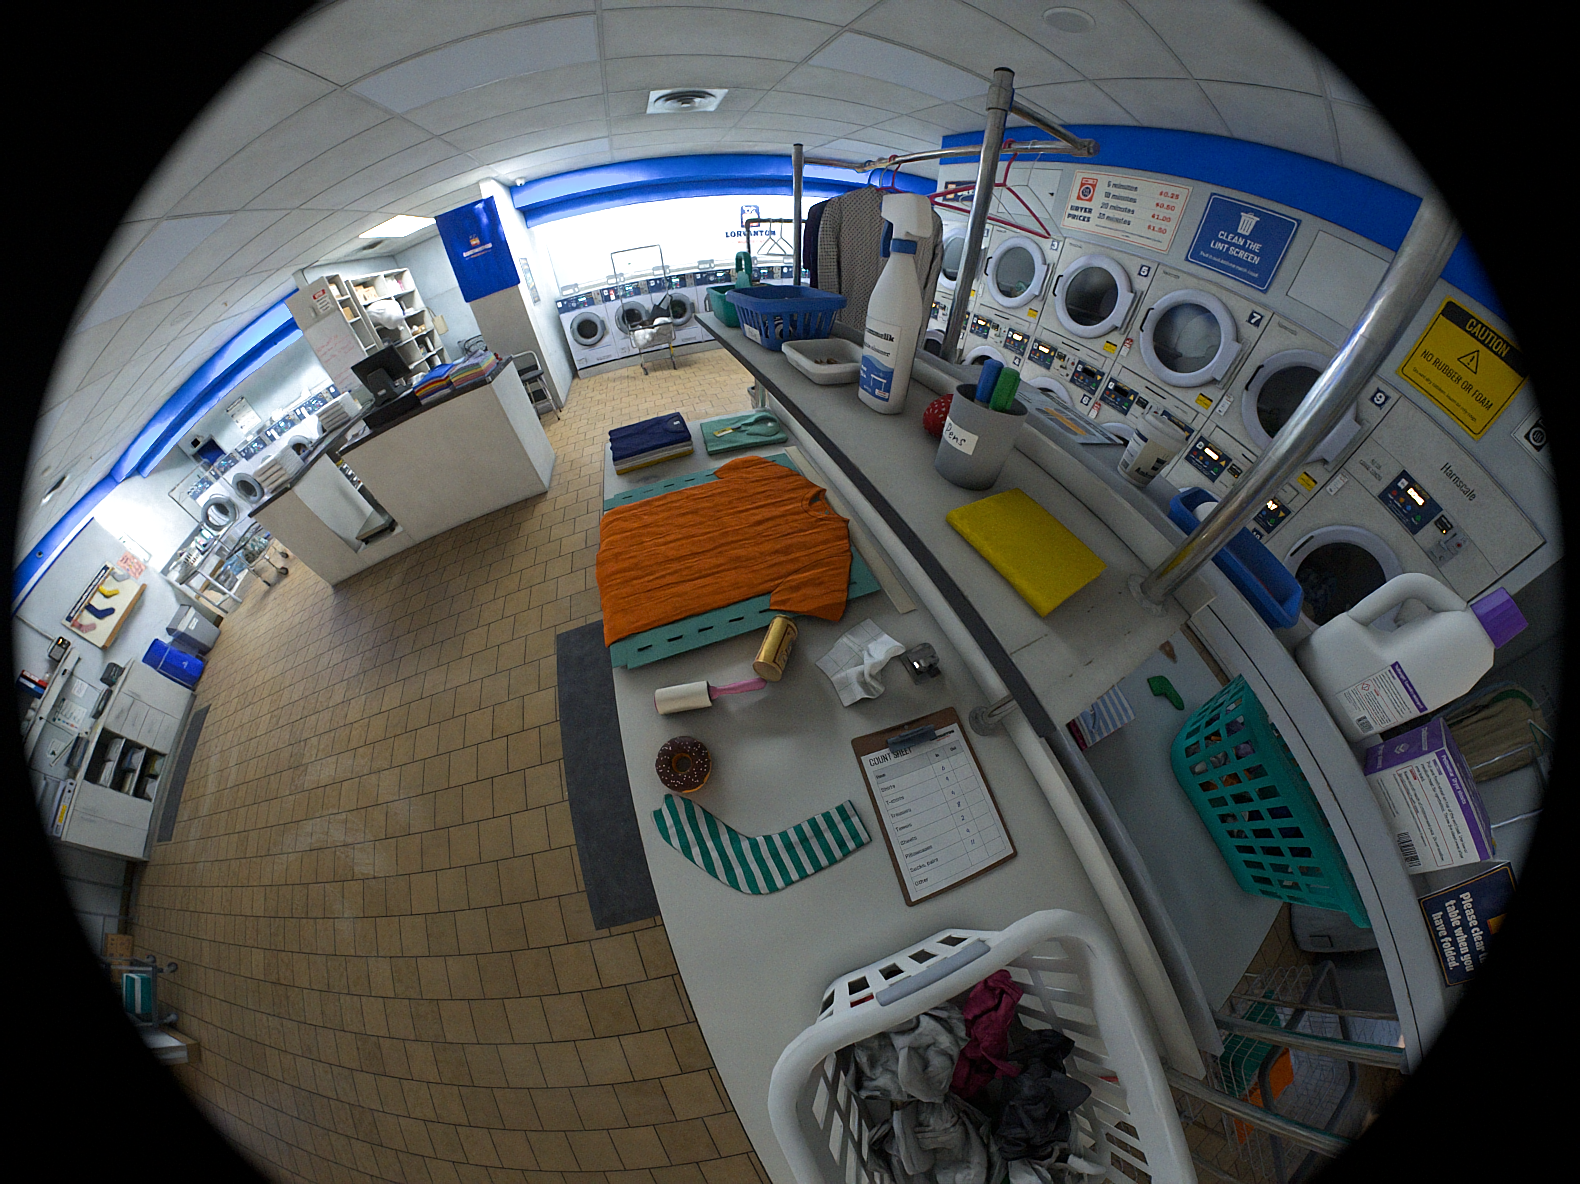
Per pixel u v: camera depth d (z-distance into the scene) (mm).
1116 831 449
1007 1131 131
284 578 2170
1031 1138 115
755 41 635
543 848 1173
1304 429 104
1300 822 246
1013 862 492
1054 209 1444
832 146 2335
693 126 1681
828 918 460
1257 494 153
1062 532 315
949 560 307
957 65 677
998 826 529
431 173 1031
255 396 2144
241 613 1856
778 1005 377
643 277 3959
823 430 445
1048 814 535
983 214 363
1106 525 350
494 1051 622
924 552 317
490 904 996
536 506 2499
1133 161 790
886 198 277
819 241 782
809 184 3341
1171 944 310
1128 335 1540
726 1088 289
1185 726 582
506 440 2133
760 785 590
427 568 2134
